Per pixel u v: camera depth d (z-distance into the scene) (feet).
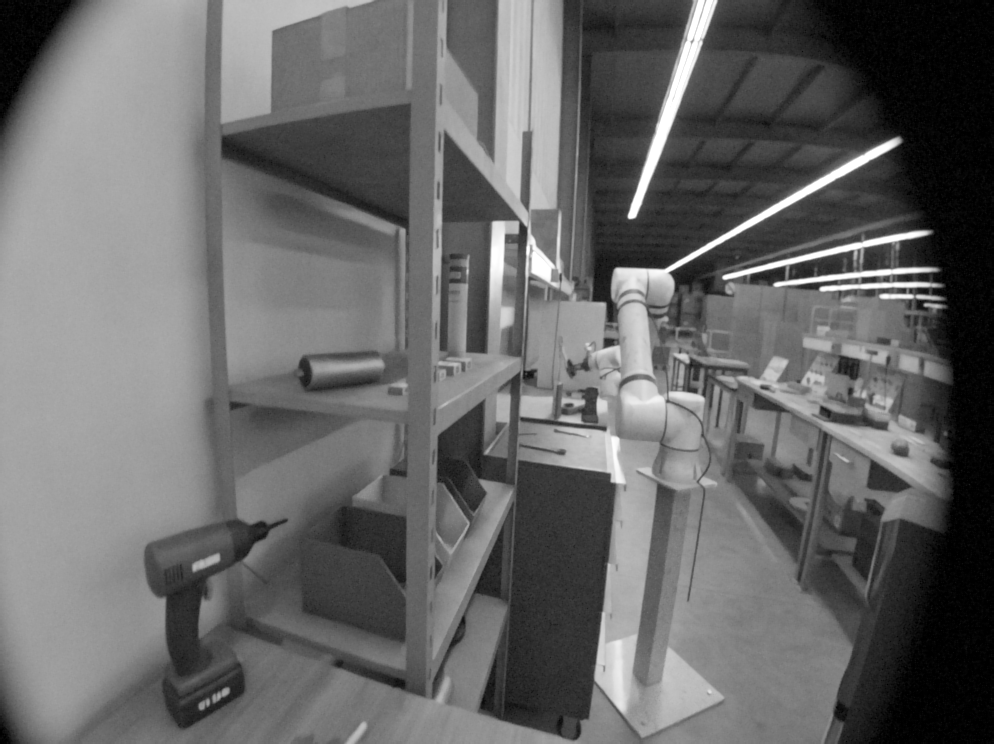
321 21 2.152
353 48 2.118
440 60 1.790
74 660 1.797
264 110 2.700
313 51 2.196
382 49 2.068
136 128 1.903
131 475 2.069
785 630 7.512
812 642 7.146
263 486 3.025
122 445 2.012
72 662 1.787
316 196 3.321
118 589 2.022
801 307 30.744
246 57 2.494
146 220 2.024
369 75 2.112
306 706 2.057
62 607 1.746
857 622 7.517
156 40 1.918
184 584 1.825
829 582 8.884
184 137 2.169
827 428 8.034
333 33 2.140
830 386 11.611
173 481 2.316
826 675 6.370
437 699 3.505
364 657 2.388
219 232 2.242
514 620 5.378
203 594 1.986
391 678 3.929
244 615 2.628
